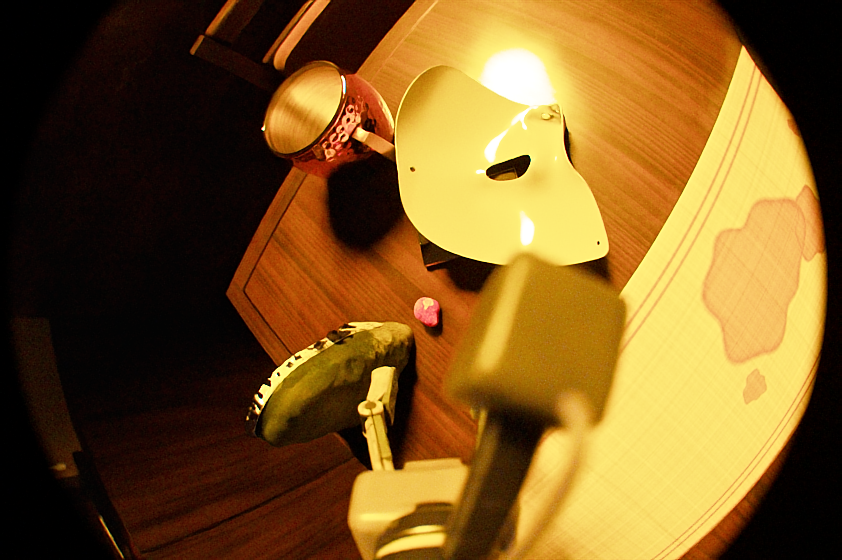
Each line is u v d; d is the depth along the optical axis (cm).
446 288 31.5
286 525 66.7
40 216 46.1
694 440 21.5
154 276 85.9
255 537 58.8
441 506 9.8
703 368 21.9
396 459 32.9
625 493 23.7
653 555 21.2
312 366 23.0
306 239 38.2
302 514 72.4
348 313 35.6
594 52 26.1
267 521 64.6
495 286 6.0
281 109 29.7
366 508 10.0
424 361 32.1
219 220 94.3
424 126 28.3
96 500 36.5
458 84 27.9
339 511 79.9
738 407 19.8
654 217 24.3
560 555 25.3
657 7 22.6
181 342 93.1
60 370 51.7
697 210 22.5
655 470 22.8
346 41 41.7
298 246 38.7
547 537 26.1
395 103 34.4
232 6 31.1
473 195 28.7
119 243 70.5
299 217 38.8
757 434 18.4
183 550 44.4
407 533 8.9
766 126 18.5
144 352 79.1
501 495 6.4
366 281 34.9
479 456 6.4
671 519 21.2
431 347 31.9
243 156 87.2
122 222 68.2
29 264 47.7
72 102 40.0
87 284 66.9
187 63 57.5
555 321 5.2
